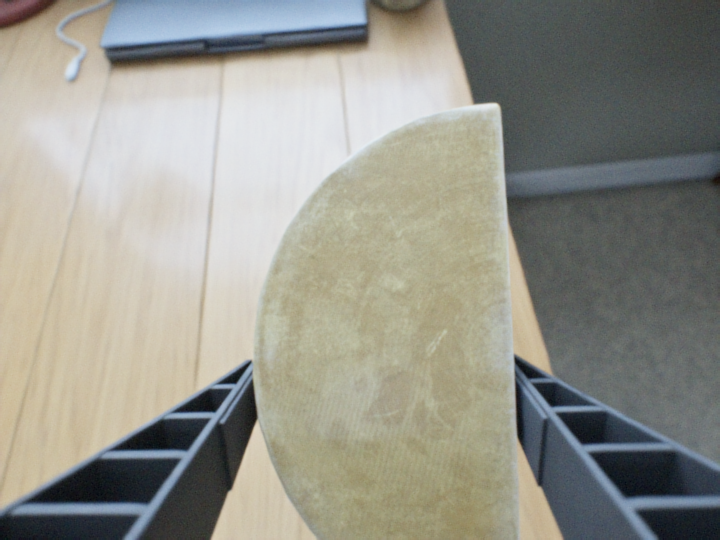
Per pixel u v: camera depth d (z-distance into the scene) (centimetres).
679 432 102.7
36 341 39.3
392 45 55.5
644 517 7.1
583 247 126.6
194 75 54.8
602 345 113.1
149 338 38.9
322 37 55.2
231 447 10.8
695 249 124.4
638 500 7.2
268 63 55.1
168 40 54.4
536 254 126.3
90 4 63.2
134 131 50.8
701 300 117.4
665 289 119.3
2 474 34.2
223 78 54.3
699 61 100.7
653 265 122.8
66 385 37.3
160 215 45.0
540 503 31.5
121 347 38.6
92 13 62.2
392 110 50.2
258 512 32.1
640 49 96.7
